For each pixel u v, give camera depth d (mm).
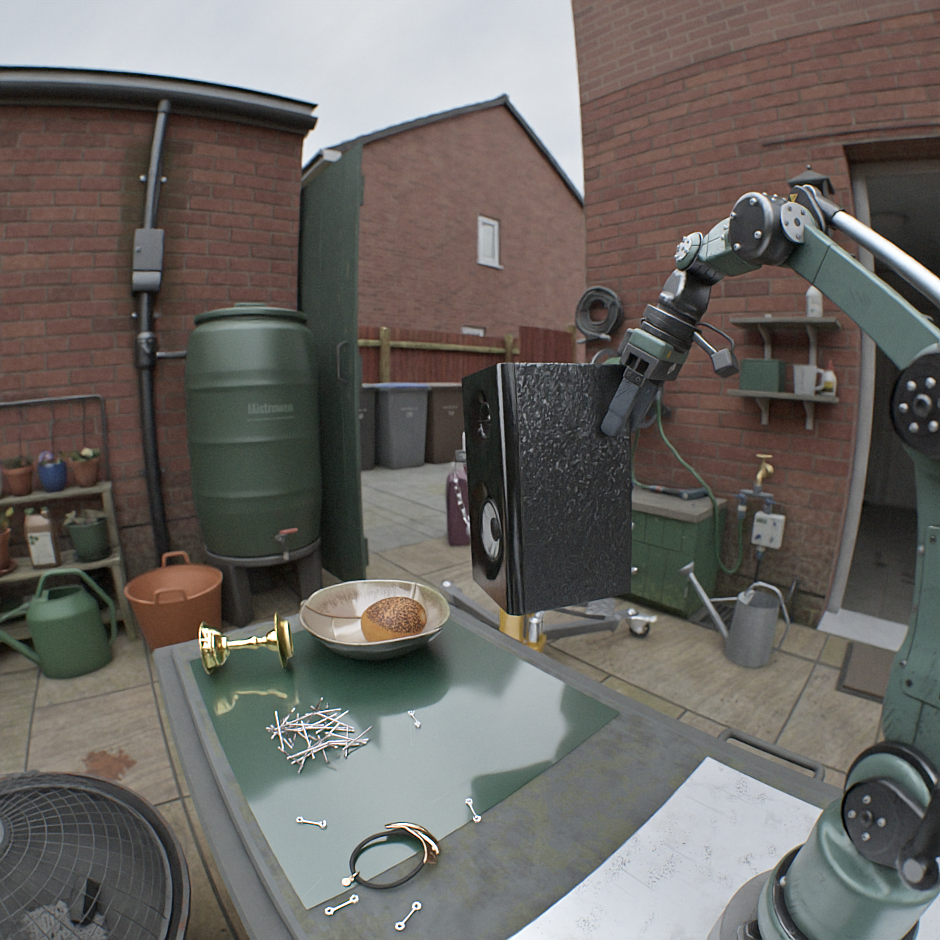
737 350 1875
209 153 1800
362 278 7163
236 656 670
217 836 358
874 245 224
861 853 154
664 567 1909
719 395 1977
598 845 357
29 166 1280
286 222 2129
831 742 1034
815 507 1684
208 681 596
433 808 410
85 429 1695
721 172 1752
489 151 8334
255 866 322
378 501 4044
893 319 196
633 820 383
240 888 304
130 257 1691
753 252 277
